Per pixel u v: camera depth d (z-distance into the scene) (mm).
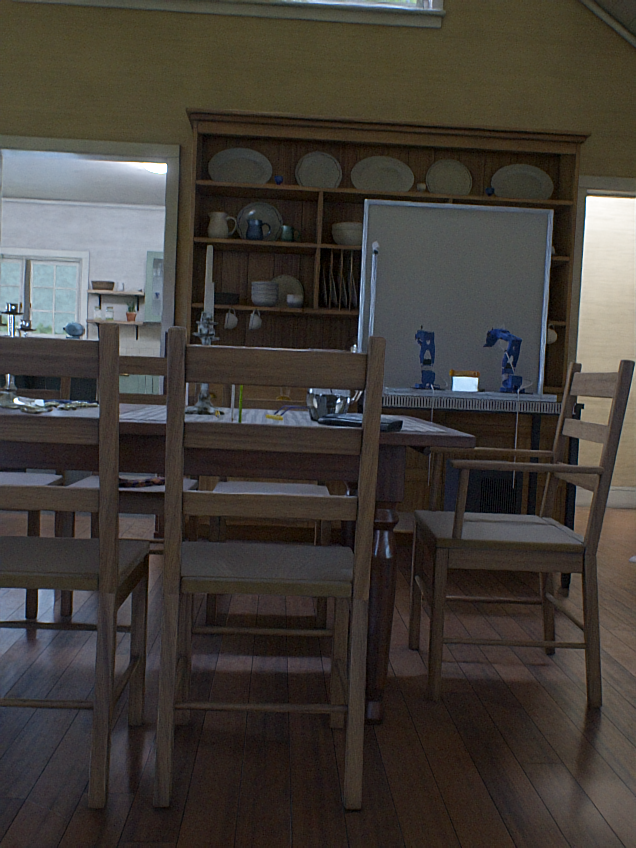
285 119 4539
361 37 4865
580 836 1703
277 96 4863
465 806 1803
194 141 4549
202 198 4847
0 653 2623
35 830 1636
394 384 4316
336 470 2170
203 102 4846
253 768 1934
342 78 4873
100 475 1692
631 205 6396
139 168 7791
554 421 4547
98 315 9368
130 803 1753
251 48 4841
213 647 2772
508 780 1931
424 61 4888
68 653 2651
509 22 4897
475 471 3930
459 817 1757
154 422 2042
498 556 2371
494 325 4327
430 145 4607
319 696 2388
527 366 4349
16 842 1592
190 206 4570
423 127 4575
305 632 2163
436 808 1789
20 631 2847
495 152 4905
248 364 1682
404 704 2357
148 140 4845
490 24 4893
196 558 1960
